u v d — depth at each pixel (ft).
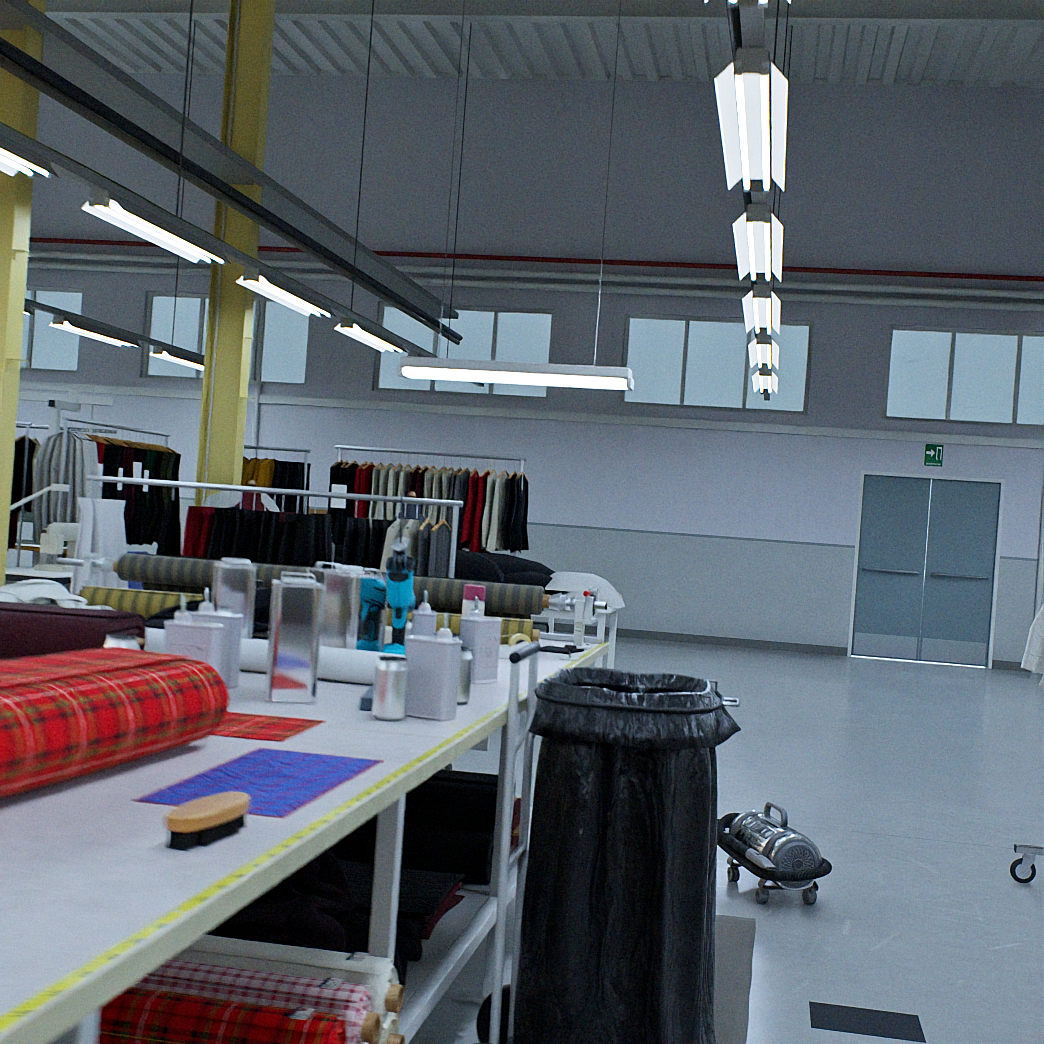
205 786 6.545
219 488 22.676
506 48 52.953
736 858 17.057
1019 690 44.774
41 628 10.067
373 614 11.364
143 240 58.510
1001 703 40.509
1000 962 14.857
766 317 32.558
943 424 52.851
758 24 14.333
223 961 7.878
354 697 9.994
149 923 4.415
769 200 54.046
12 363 24.354
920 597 53.101
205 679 7.446
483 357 56.318
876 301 52.909
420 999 9.613
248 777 6.827
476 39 51.511
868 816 22.297
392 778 7.075
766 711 34.749
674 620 54.542
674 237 54.669
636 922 9.641
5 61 22.829
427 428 56.324
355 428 56.845
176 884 4.878
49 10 47.926
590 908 9.584
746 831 17.201
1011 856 20.104
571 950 9.539
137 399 58.496
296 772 7.043
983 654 52.679
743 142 17.708
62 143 59.182
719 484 54.285
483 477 29.951
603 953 9.644
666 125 54.761
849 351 53.475
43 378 59.240
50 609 10.484
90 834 5.495
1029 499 52.290
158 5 47.534
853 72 52.851
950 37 48.196
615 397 55.017
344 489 30.332
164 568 15.920
